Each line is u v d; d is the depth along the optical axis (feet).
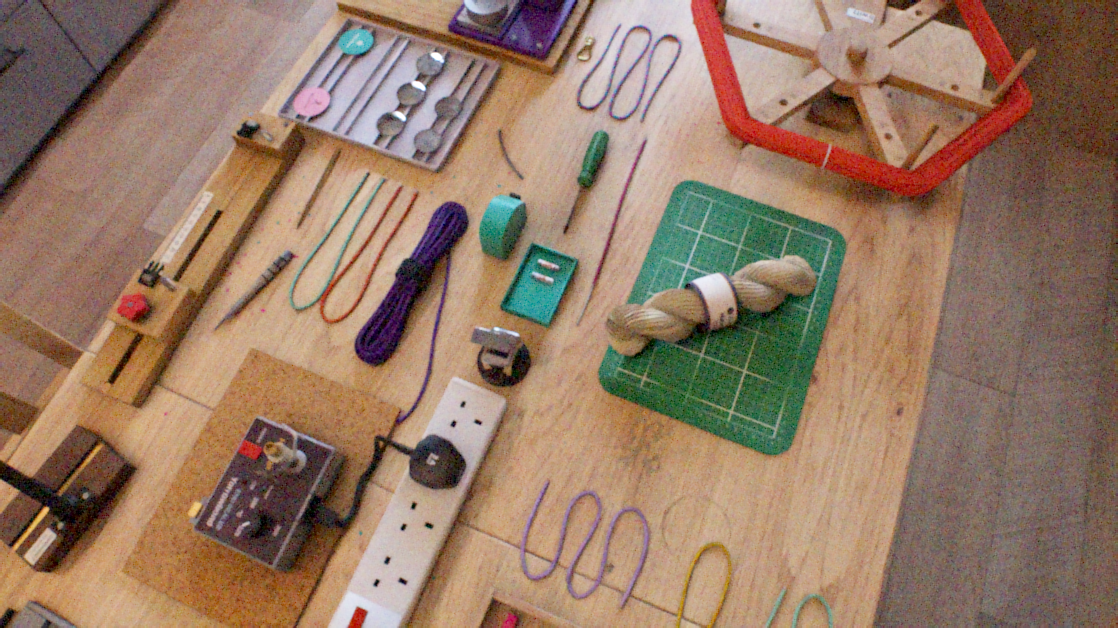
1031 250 5.569
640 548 2.285
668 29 3.239
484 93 3.043
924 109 3.048
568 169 2.908
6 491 2.351
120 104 6.212
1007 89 2.699
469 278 2.697
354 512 2.275
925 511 4.714
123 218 5.700
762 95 3.075
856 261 2.728
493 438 2.438
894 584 4.519
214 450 2.391
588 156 2.860
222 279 2.697
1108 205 5.756
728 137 2.748
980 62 3.168
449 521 2.232
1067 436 4.925
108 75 6.360
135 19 6.269
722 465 2.398
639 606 2.210
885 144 2.684
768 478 2.379
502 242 2.587
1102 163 5.939
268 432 2.272
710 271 2.699
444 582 2.241
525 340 2.591
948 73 3.138
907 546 4.619
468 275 2.703
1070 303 5.370
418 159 2.918
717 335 2.588
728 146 2.958
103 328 2.610
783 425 2.446
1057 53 6.481
